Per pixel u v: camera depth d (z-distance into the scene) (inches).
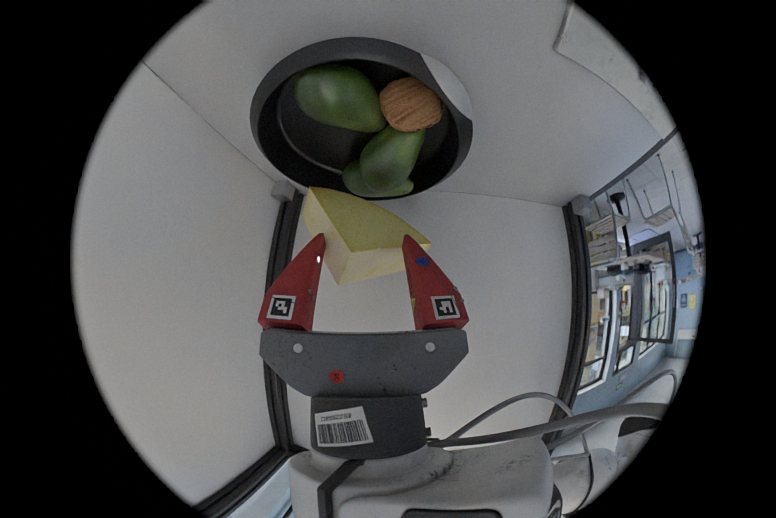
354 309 14.51
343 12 2.51
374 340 3.94
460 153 7.86
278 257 14.62
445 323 4.65
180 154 5.15
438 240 14.66
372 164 8.21
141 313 3.53
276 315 4.12
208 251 8.57
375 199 13.56
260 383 12.13
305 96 4.49
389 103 6.05
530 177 10.96
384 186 9.06
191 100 3.99
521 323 12.42
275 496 10.77
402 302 14.14
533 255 13.27
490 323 12.86
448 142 8.95
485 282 13.53
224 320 9.68
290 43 3.45
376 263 7.44
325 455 1.97
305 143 10.00
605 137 4.42
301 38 3.35
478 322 13.03
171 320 5.48
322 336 3.84
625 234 34.28
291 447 11.78
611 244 28.12
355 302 14.61
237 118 6.80
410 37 3.70
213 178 8.13
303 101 4.70
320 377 3.20
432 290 5.23
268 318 4.03
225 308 9.90
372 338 3.96
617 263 34.00
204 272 8.27
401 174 8.70
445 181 13.84
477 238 14.26
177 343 5.56
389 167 8.20
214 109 5.46
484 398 11.59
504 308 12.90
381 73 5.49
